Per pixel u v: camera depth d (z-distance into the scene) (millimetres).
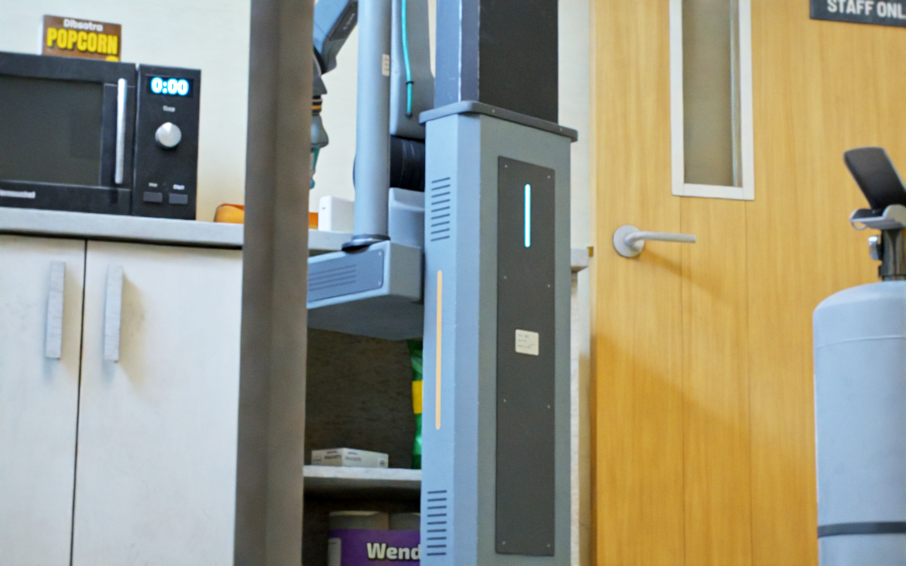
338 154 3957
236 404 3302
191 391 3285
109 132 3368
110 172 3356
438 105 2949
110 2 3887
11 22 3827
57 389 3226
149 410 3261
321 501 3805
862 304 2256
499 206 2891
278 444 907
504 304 2871
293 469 912
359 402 3861
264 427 906
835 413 2263
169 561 3224
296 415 918
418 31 3177
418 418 3574
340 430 3840
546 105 3017
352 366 3870
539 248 2938
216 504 3262
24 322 3232
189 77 3424
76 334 3251
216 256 3339
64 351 3241
